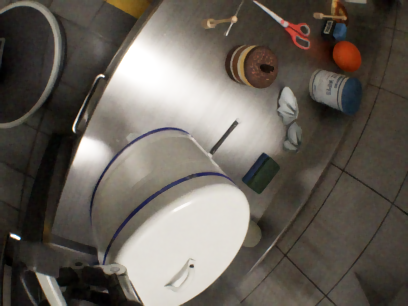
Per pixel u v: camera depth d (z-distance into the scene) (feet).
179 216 0.960
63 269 0.548
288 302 1.772
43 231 1.450
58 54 2.487
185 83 1.494
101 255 1.103
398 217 1.304
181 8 1.268
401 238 1.199
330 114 2.167
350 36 2.019
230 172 1.957
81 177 1.418
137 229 0.931
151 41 1.287
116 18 3.326
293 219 2.129
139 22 2.920
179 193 0.985
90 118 1.313
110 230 1.075
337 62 1.836
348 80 1.597
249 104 1.774
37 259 0.276
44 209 1.730
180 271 1.093
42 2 2.491
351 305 1.276
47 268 0.296
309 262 1.830
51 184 2.071
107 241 1.060
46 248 0.313
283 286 1.906
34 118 3.312
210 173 1.110
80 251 1.571
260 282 2.121
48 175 2.186
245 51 1.378
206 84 1.560
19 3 1.762
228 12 1.401
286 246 2.099
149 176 1.144
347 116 1.993
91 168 1.430
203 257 1.122
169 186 1.039
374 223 1.484
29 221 1.425
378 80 1.833
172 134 1.475
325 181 2.052
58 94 3.396
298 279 1.827
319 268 1.721
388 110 1.676
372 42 1.885
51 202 1.836
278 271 2.033
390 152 1.566
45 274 0.288
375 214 1.509
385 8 1.723
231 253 1.230
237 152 1.905
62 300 0.310
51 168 2.346
